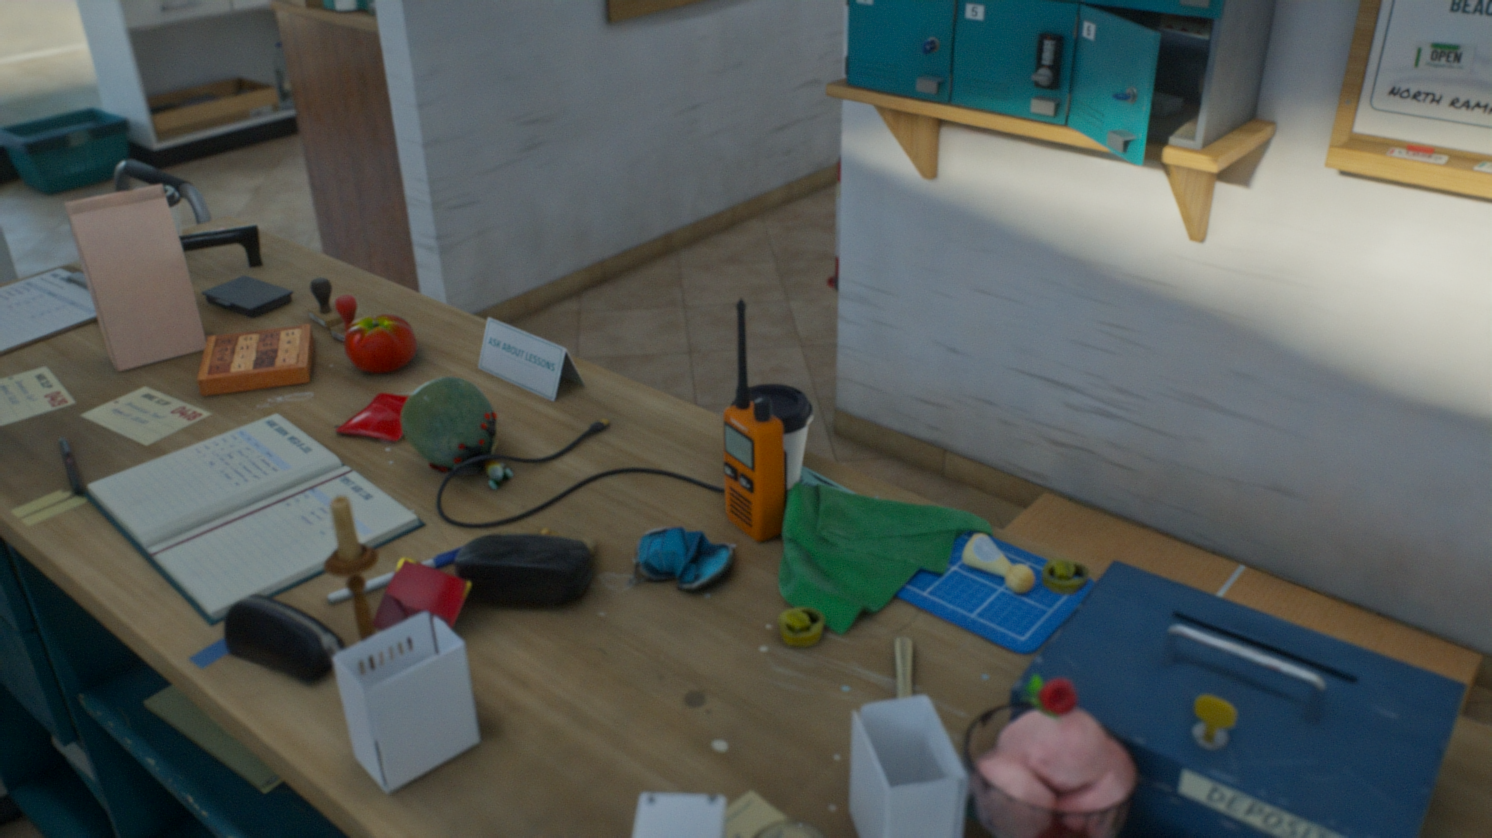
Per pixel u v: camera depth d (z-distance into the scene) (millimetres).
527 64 3590
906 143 2561
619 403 1448
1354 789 789
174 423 1424
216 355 1525
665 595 1128
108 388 1503
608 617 1101
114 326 1516
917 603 1105
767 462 1152
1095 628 933
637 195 4108
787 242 4389
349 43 3481
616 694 1014
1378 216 2140
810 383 3453
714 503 1259
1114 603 958
